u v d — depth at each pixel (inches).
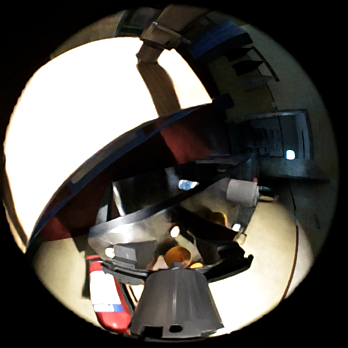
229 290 5.49
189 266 10.39
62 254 9.17
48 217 6.00
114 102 4.91
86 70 2.57
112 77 4.20
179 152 48.89
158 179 35.81
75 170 4.20
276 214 16.26
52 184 2.98
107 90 4.36
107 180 31.71
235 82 47.97
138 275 2.29
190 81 8.54
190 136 52.37
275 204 20.16
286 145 94.87
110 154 26.89
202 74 58.64
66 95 2.47
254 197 9.50
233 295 4.11
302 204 10.23
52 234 13.93
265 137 127.52
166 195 38.20
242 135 110.00
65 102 2.65
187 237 8.98
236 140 93.75
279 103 26.12
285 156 102.68
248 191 10.07
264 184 29.63
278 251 6.60
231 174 13.37
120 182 28.40
